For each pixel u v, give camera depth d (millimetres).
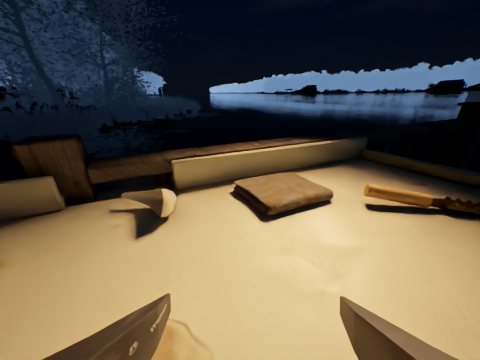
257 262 289
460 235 338
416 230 351
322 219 384
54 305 236
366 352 87
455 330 208
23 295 249
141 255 304
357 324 91
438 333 205
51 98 18566
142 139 8258
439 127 936
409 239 330
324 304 231
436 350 70
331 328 208
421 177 562
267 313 222
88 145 7399
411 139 934
